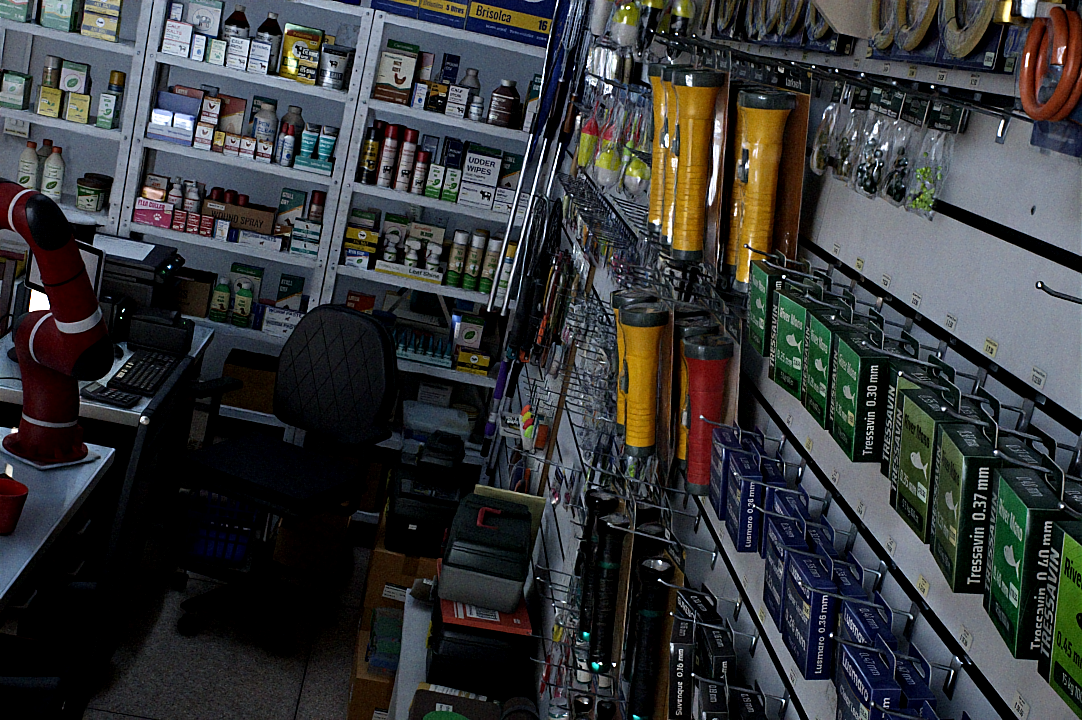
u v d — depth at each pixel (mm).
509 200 5350
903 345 1373
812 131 1978
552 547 3664
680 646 1717
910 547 1341
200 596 4660
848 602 1332
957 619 1209
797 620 1397
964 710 1162
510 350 4540
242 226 5396
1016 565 925
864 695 1163
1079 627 851
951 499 1038
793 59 2168
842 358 1367
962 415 1150
